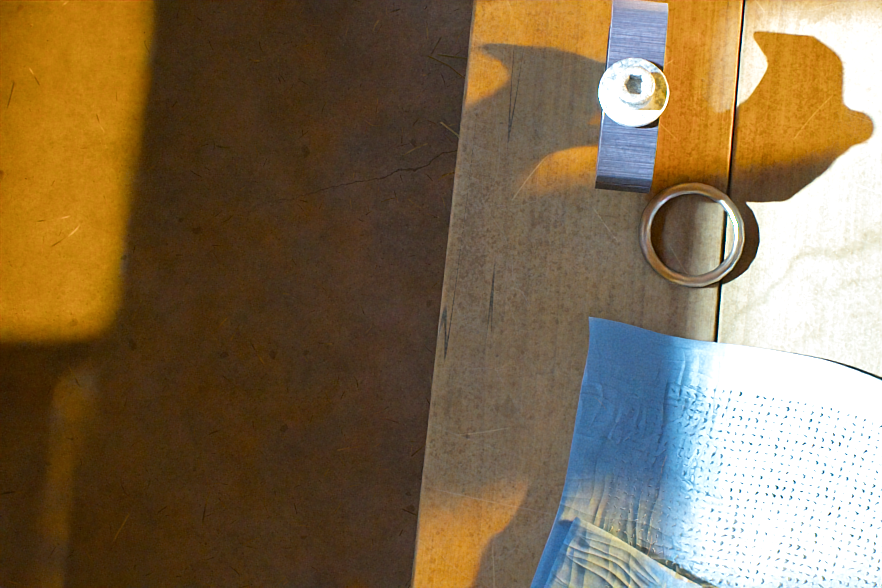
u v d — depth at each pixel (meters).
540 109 1.086
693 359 1.051
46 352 1.889
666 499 1.039
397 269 1.889
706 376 1.048
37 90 1.938
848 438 1.040
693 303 1.062
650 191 1.075
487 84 1.090
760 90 1.083
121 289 1.897
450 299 1.068
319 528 1.847
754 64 1.086
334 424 1.864
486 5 1.098
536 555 1.041
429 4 1.938
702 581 1.030
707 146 1.078
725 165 1.076
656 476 1.042
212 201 1.910
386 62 1.928
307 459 1.859
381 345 1.876
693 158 1.077
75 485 1.864
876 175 1.071
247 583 1.840
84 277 1.901
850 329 1.056
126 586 1.844
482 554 1.042
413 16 1.936
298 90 1.927
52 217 1.913
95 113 1.931
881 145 1.074
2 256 1.908
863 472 1.038
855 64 1.083
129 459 1.866
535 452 1.051
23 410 1.879
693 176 1.075
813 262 1.064
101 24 1.948
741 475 1.039
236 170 1.914
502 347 1.062
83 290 1.899
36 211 1.915
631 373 1.051
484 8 1.098
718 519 1.035
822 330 1.057
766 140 1.077
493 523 1.045
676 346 1.053
